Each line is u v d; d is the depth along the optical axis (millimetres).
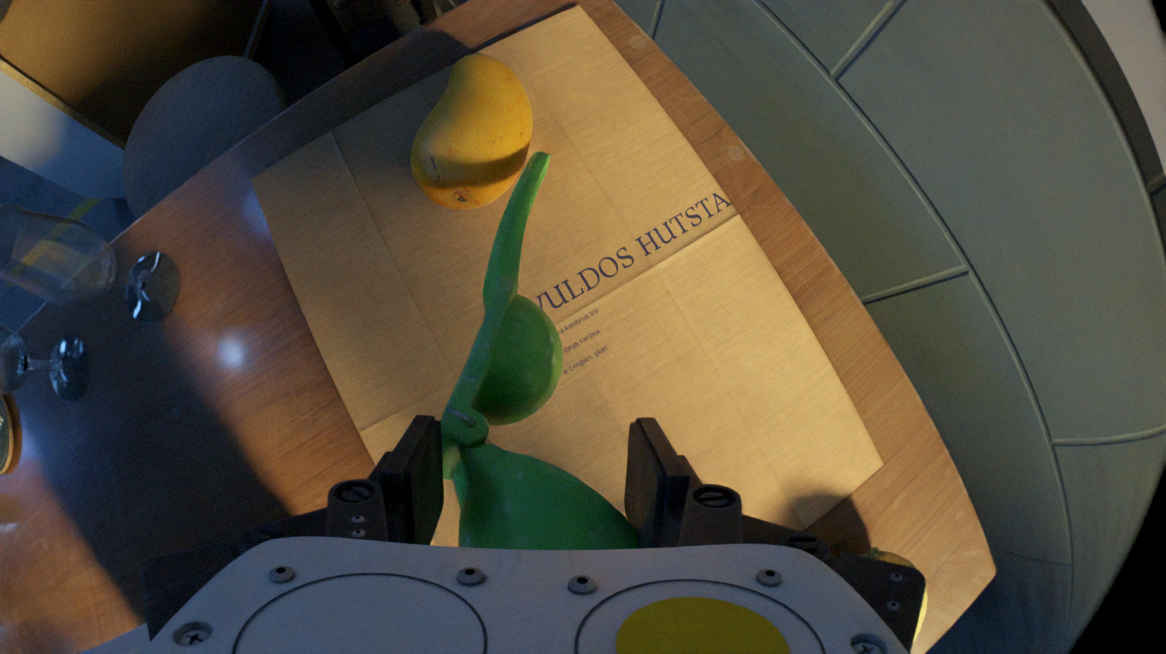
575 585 59
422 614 53
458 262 336
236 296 346
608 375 311
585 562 67
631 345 315
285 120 380
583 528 116
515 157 303
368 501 97
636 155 346
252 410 325
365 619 52
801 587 55
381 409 315
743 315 314
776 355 305
